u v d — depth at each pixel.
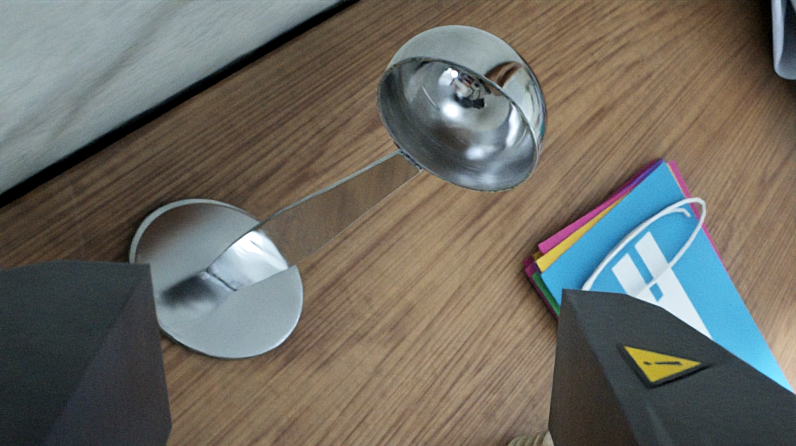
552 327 0.370
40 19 0.127
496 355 0.343
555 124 0.391
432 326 0.321
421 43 0.176
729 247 0.488
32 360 0.087
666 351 0.119
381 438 0.298
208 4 0.187
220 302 0.259
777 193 0.540
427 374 0.316
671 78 0.468
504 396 0.343
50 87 0.164
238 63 0.291
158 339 0.117
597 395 0.113
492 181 0.204
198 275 0.256
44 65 0.149
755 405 0.110
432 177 0.332
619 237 0.400
